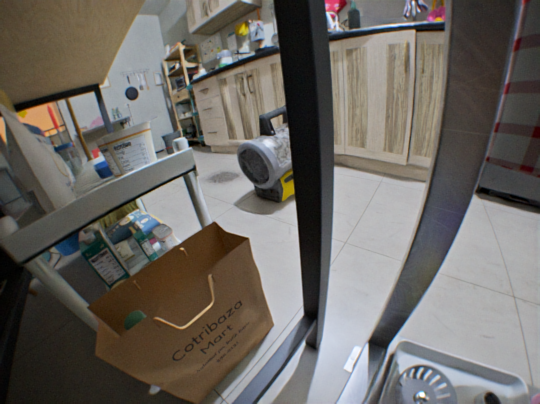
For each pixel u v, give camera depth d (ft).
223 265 0.908
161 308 0.679
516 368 0.753
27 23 0.542
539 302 1.033
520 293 1.172
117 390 1.003
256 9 4.806
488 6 0.167
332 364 1.180
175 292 1.060
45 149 0.599
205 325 0.910
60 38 0.805
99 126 6.249
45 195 0.588
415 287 0.549
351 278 1.830
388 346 0.813
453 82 0.268
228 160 5.946
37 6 0.486
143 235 1.760
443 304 1.363
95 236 1.345
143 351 0.637
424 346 0.694
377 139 3.399
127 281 0.811
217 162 5.946
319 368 1.171
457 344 1.051
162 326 0.697
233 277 0.982
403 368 0.691
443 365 0.640
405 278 0.561
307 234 0.724
